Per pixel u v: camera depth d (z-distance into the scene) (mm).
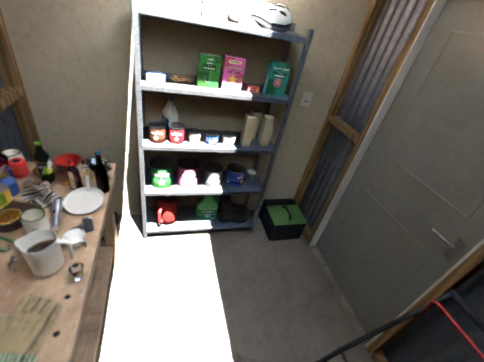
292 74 1928
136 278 1887
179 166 1917
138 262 1995
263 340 1705
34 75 1533
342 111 2172
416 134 1501
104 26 1471
